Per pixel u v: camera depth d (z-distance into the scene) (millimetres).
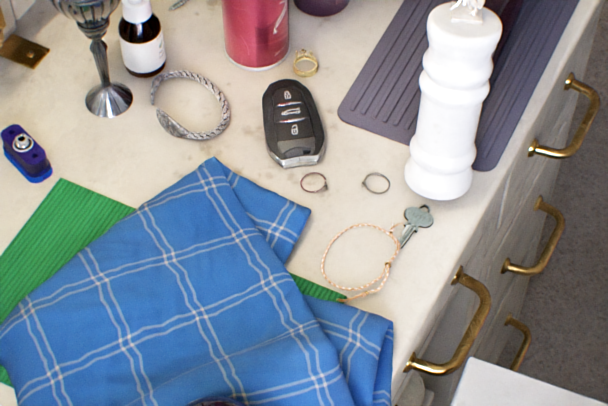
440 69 819
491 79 963
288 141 917
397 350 828
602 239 1798
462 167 868
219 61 980
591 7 1011
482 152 922
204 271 838
